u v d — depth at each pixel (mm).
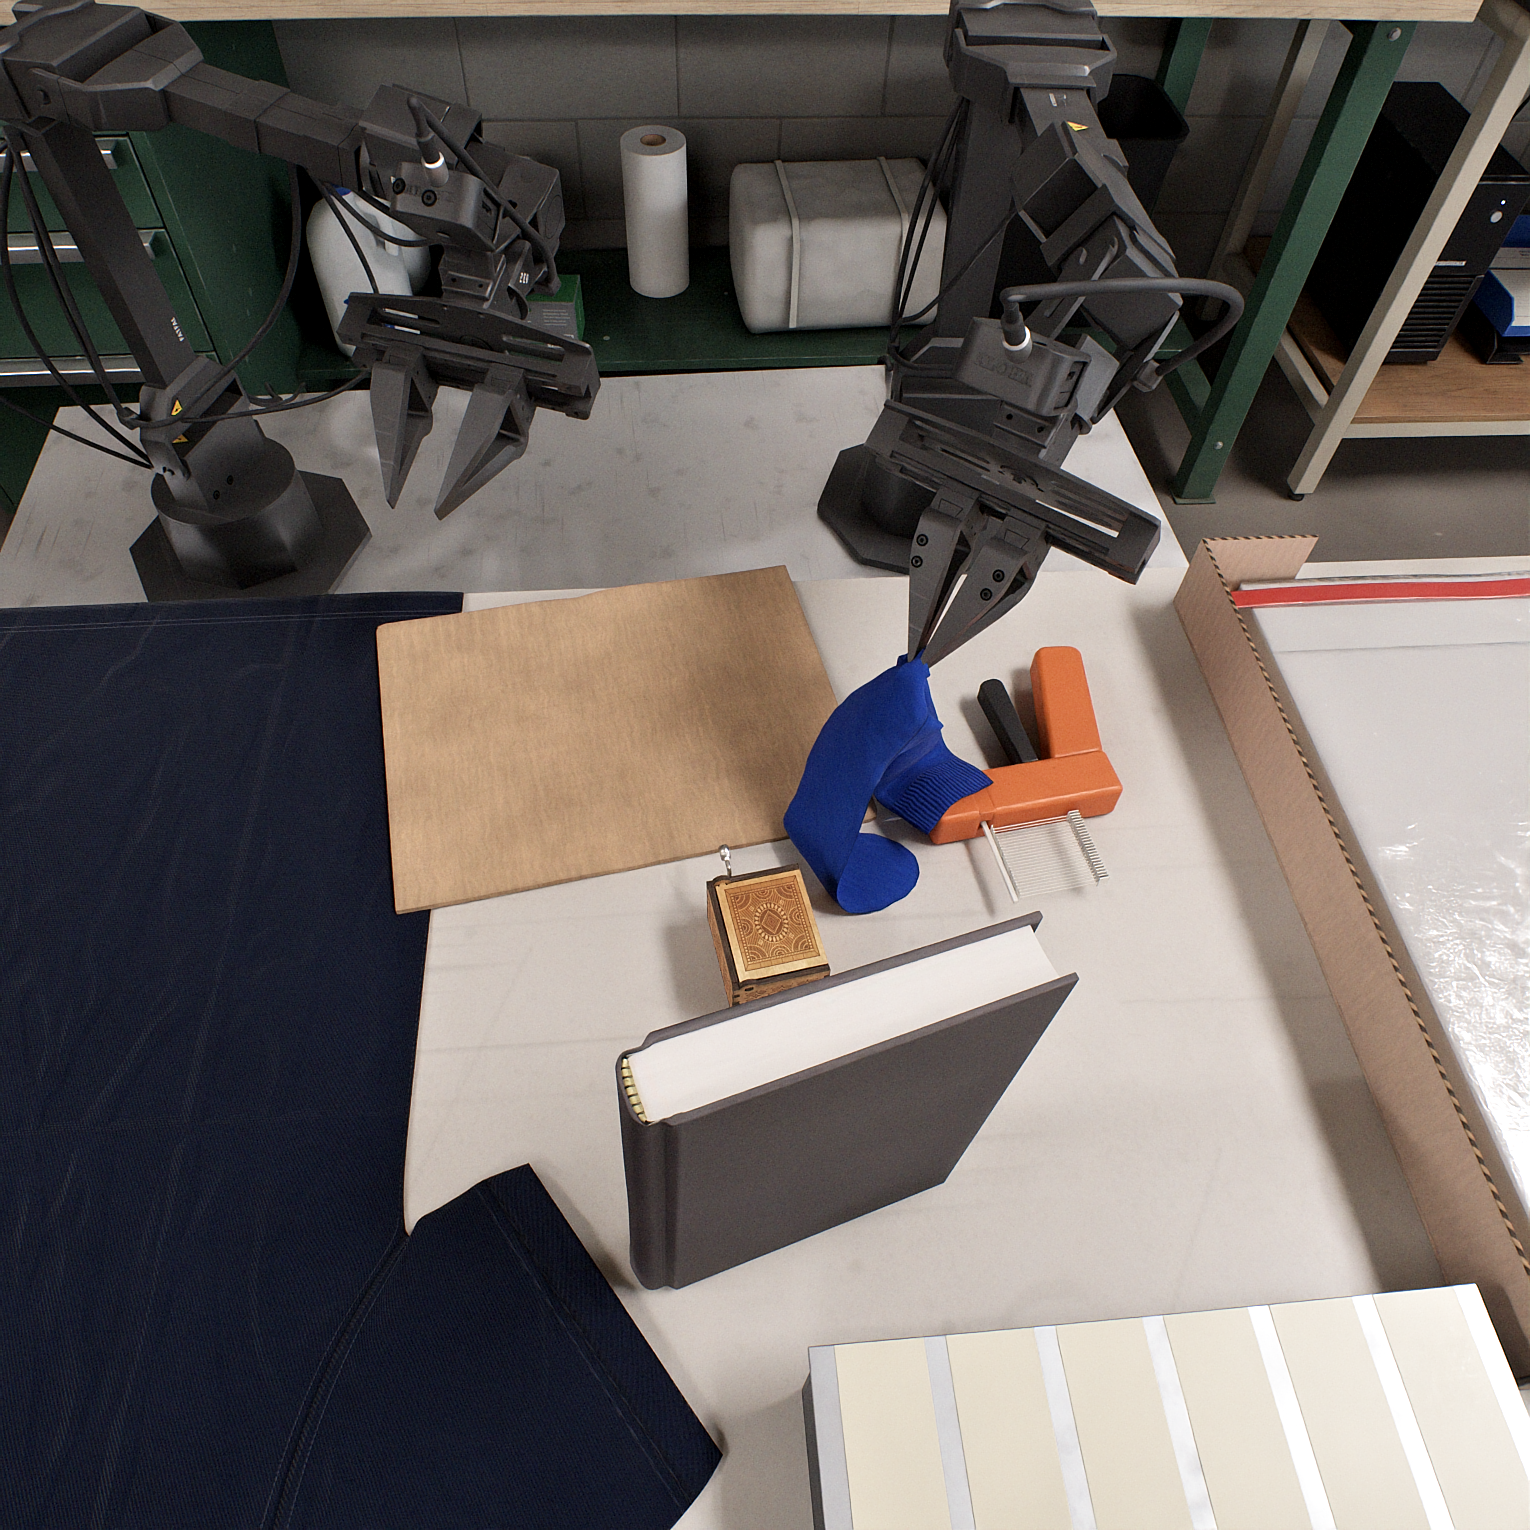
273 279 1953
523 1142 544
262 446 998
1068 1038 583
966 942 367
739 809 656
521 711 692
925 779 646
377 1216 519
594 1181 534
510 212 629
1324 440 2058
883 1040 346
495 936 609
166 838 634
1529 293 2166
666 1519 452
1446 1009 568
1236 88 2227
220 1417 467
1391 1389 436
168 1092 548
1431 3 1423
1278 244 1769
